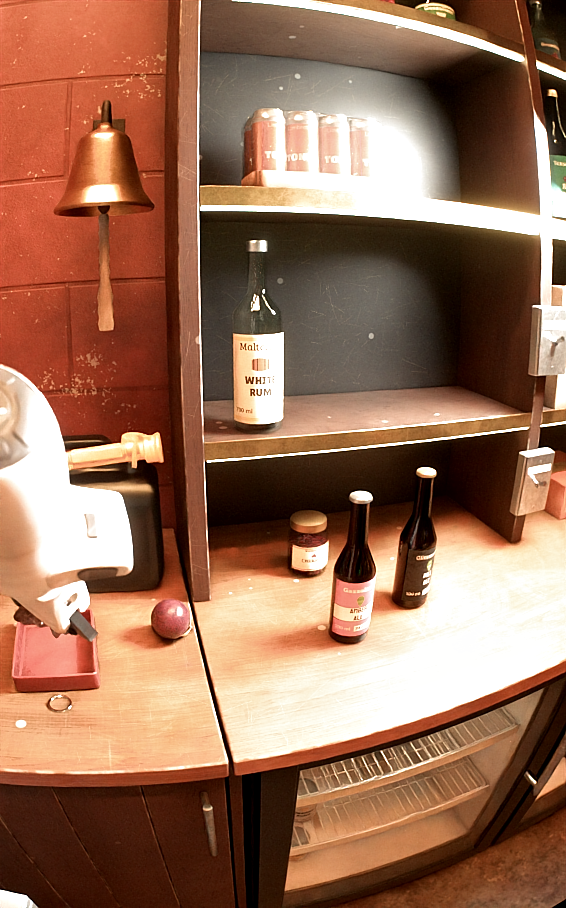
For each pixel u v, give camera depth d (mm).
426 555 759
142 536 827
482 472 1059
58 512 296
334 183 764
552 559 874
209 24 748
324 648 705
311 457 1109
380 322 1076
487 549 945
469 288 1069
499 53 749
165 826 546
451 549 961
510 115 833
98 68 860
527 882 743
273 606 816
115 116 891
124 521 392
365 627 710
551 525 1008
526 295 885
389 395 1058
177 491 968
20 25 798
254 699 605
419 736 603
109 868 558
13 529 265
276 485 1106
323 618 779
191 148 676
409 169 1017
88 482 824
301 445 805
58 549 331
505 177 891
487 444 1040
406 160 1012
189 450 769
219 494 1084
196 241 706
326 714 572
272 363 800
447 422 854
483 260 1007
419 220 841
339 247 1024
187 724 558
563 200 858
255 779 597
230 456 785
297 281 1022
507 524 968
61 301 950
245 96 919
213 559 967
